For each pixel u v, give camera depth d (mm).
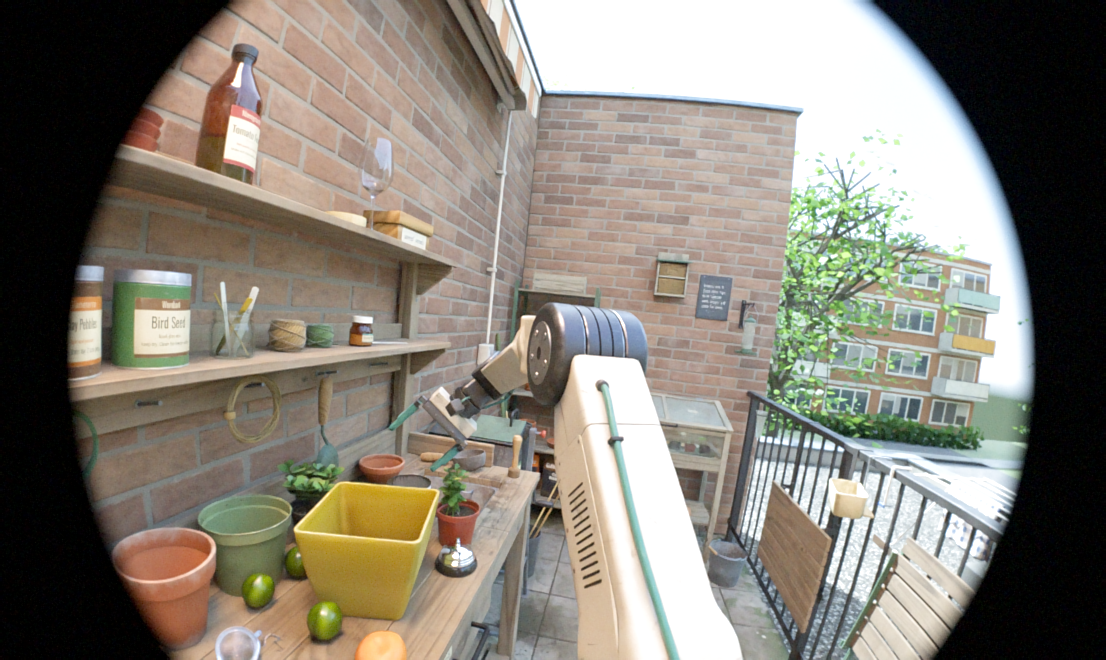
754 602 2118
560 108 2819
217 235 680
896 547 2790
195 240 638
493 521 1013
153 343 461
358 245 1008
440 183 1529
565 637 1774
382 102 1096
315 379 947
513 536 1182
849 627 1905
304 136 846
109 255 491
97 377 387
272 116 747
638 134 2754
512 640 1367
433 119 1396
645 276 2829
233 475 777
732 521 2752
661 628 263
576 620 1895
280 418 897
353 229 798
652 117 2726
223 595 612
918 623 899
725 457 2414
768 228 2673
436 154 1459
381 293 1245
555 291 2679
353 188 1045
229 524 689
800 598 1482
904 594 986
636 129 2750
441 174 1530
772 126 2606
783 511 1782
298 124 819
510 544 1152
